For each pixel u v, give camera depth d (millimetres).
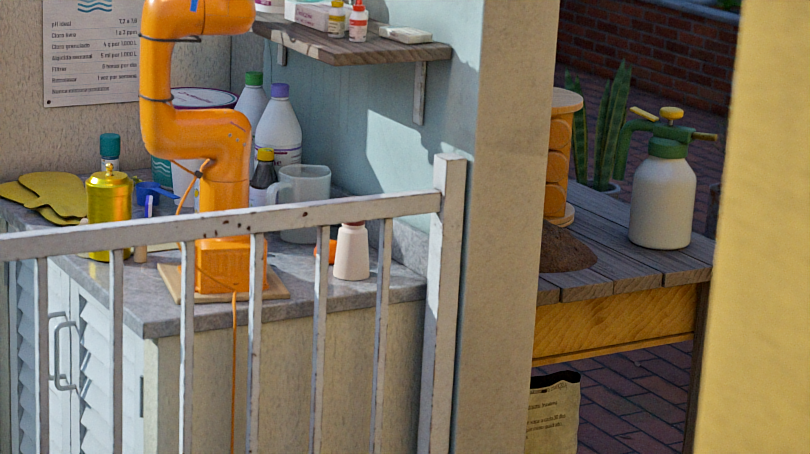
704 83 8509
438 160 2721
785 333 1317
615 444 4450
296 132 3073
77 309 2932
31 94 3281
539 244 2830
